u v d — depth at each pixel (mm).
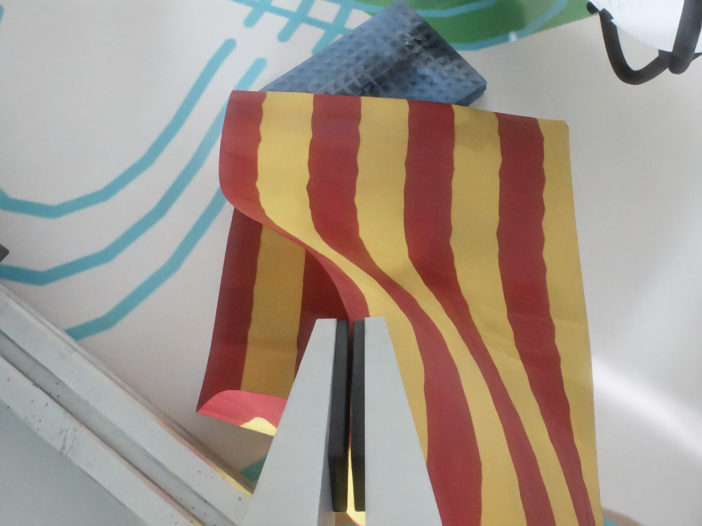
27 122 290
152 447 212
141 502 206
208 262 267
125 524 232
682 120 292
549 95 296
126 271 265
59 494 235
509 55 304
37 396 218
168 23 309
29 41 305
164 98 295
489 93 297
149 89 296
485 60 303
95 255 268
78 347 243
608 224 274
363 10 313
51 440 213
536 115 293
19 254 268
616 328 258
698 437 244
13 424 244
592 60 303
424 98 275
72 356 223
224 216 274
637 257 269
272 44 305
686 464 240
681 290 264
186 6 313
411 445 70
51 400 218
